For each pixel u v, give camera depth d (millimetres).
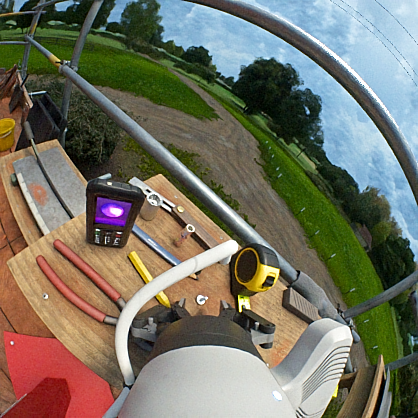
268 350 239
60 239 186
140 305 59
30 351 269
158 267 254
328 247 10946
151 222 303
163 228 310
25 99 787
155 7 24438
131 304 58
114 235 204
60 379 266
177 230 325
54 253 170
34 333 342
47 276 139
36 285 129
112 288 182
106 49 18629
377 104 183
